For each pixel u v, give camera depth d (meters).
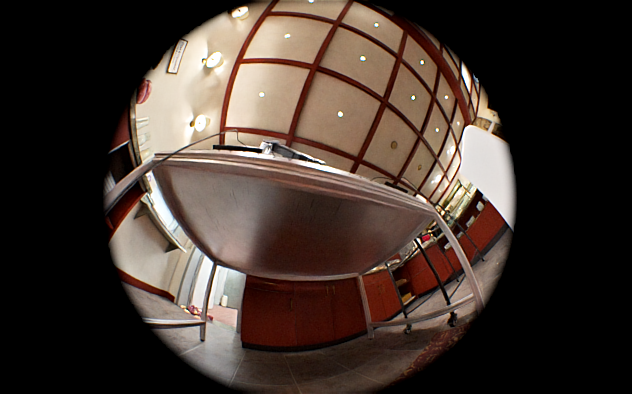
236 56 0.590
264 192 0.317
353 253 0.639
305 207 0.362
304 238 0.477
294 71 1.138
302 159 0.639
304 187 0.268
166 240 0.638
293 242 0.496
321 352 0.353
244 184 0.295
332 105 1.615
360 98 1.484
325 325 0.646
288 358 0.252
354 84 1.253
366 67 0.990
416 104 1.284
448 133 1.403
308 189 0.272
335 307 0.831
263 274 0.850
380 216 0.424
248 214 0.370
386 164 2.402
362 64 0.956
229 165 0.215
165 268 0.475
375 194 0.294
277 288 0.879
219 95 1.002
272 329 0.515
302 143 1.996
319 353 0.338
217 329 0.388
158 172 0.177
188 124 0.729
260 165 0.250
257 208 0.354
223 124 1.520
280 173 0.241
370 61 0.863
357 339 0.488
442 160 2.158
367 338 0.443
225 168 0.218
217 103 1.084
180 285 0.561
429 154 2.104
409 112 1.479
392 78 0.988
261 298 0.742
